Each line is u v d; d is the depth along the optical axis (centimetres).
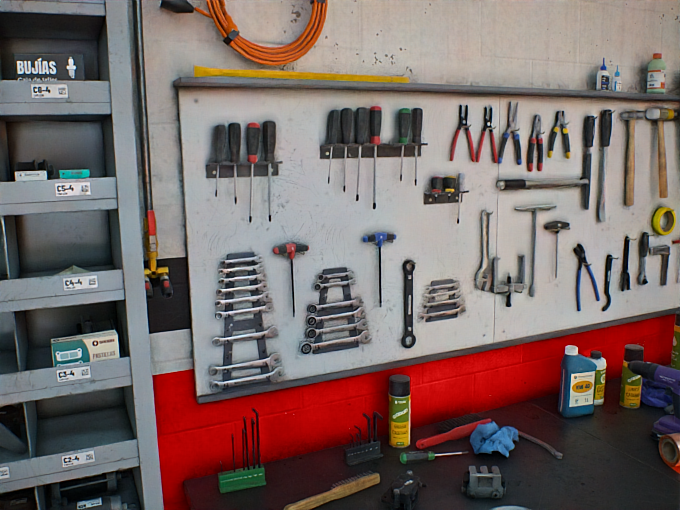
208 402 165.2
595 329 223.4
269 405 172.9
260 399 171.5
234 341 162.1
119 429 141.7
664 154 215.2
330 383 180.1
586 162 204.4
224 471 170.2
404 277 182.7
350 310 176.3
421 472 168.1
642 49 213.0
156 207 152.0
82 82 113.9
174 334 158.6
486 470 156.0
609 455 174.3
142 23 140.2
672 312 236.2
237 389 165.4
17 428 136.1
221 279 158.1
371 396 186.8
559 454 173.5
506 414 203.1
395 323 183.8
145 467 129.7
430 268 186.1
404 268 181.0
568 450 178.0
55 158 139.9
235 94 153.8
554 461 172.0
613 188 213.6
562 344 217.4
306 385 176.9
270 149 156.2
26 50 134.0
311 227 167.9
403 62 174.5
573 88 202.2
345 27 165.6
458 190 183.6
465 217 188.7
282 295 167.3
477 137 186.2
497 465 170.8
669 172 224.8
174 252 155.5
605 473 164.7
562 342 217.2
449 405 200.0
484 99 185.3
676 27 218.8
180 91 148.1
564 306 212.0
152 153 149.6
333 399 181.4
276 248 162.7
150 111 147.9
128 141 118.7
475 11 181.9
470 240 190.8
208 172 153.6
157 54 146.6
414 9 173.4
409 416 182.0
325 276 170.7
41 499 130.7
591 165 207.6
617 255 219.4
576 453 176.1
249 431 171.6
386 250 178.8
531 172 197.0
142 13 143.7
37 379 118.3
